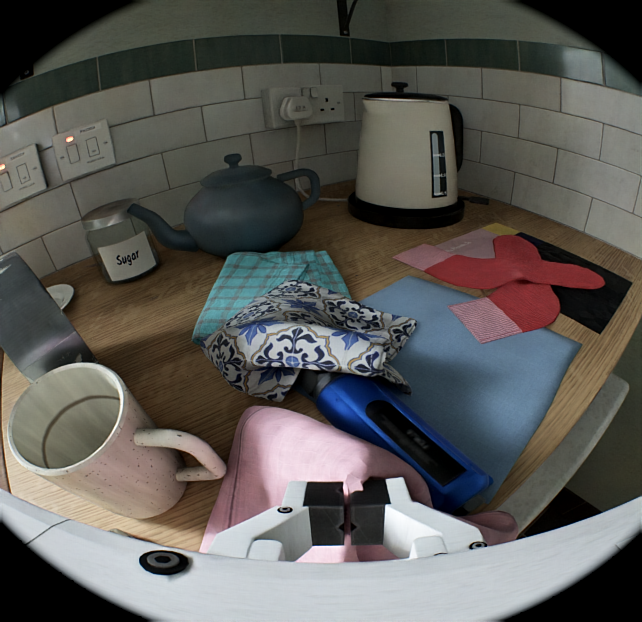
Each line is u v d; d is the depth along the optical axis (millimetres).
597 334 285
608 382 297
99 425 196
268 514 69
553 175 481
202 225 376
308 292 339
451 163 454
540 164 488
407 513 67
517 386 246
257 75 474
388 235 477
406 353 288
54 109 322
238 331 250
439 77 528
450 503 143
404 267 403
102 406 189
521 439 206
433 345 293
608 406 272
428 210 479
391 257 424
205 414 244
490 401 238
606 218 437
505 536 121
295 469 123
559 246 442
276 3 386
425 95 383
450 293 355
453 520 61
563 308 322
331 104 552
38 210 400
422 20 453
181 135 476
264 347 231
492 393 244
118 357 298
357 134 663
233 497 163
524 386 245
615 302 323
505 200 590
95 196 451
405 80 591
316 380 227
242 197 371
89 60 300
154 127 441
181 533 161
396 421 184
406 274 390
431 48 489
